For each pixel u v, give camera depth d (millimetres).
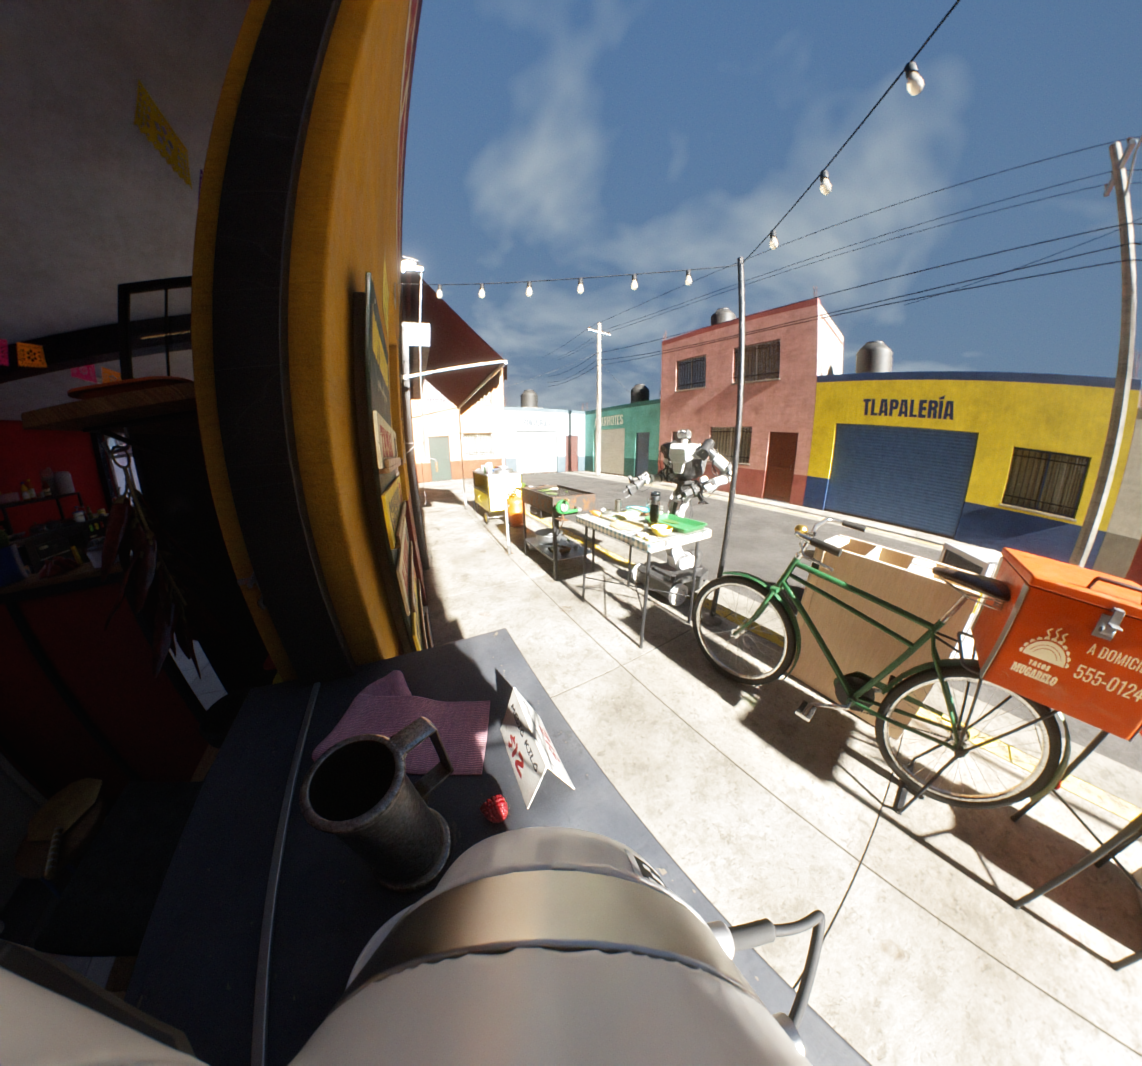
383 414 516
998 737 449
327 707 254
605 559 3465
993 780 580
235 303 154
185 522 732
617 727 1284
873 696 917
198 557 780
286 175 132
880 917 375
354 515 340
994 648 464
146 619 438
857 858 562
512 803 191
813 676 1389
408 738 143
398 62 265
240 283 151
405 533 713
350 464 343
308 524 261
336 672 294
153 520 228
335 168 164
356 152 205
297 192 155
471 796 193
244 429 193
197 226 115
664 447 2496
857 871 525
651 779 1012
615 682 1586
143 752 420
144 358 1305
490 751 237
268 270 161
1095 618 242
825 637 1328
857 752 954
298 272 190
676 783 985
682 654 1805
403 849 113
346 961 69
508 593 2625
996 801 428
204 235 122
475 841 158
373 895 109
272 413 205
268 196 132
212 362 170
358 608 319
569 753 240
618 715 1356
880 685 910
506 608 2370
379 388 458
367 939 84
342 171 179
